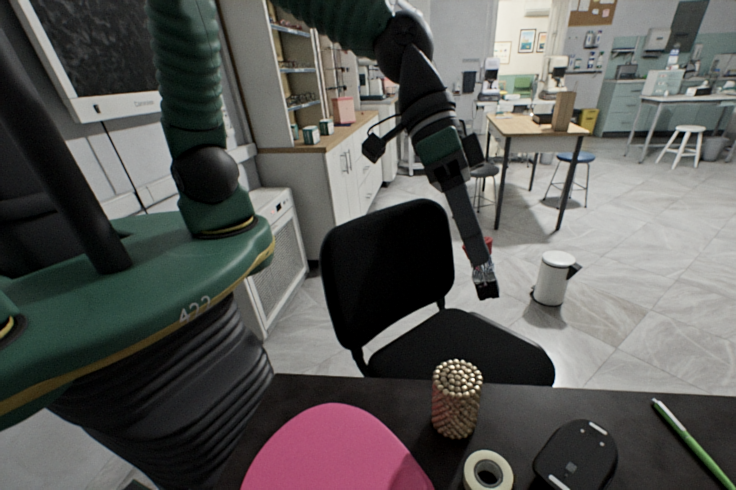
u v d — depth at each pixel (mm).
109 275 526
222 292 551
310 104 2141
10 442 852
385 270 963
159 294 482
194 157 571
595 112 6024
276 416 473
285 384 521
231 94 1711
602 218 2955
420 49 372
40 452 918
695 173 4023
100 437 637
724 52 5663
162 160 1297
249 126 1838
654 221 2867
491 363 910
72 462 1001
